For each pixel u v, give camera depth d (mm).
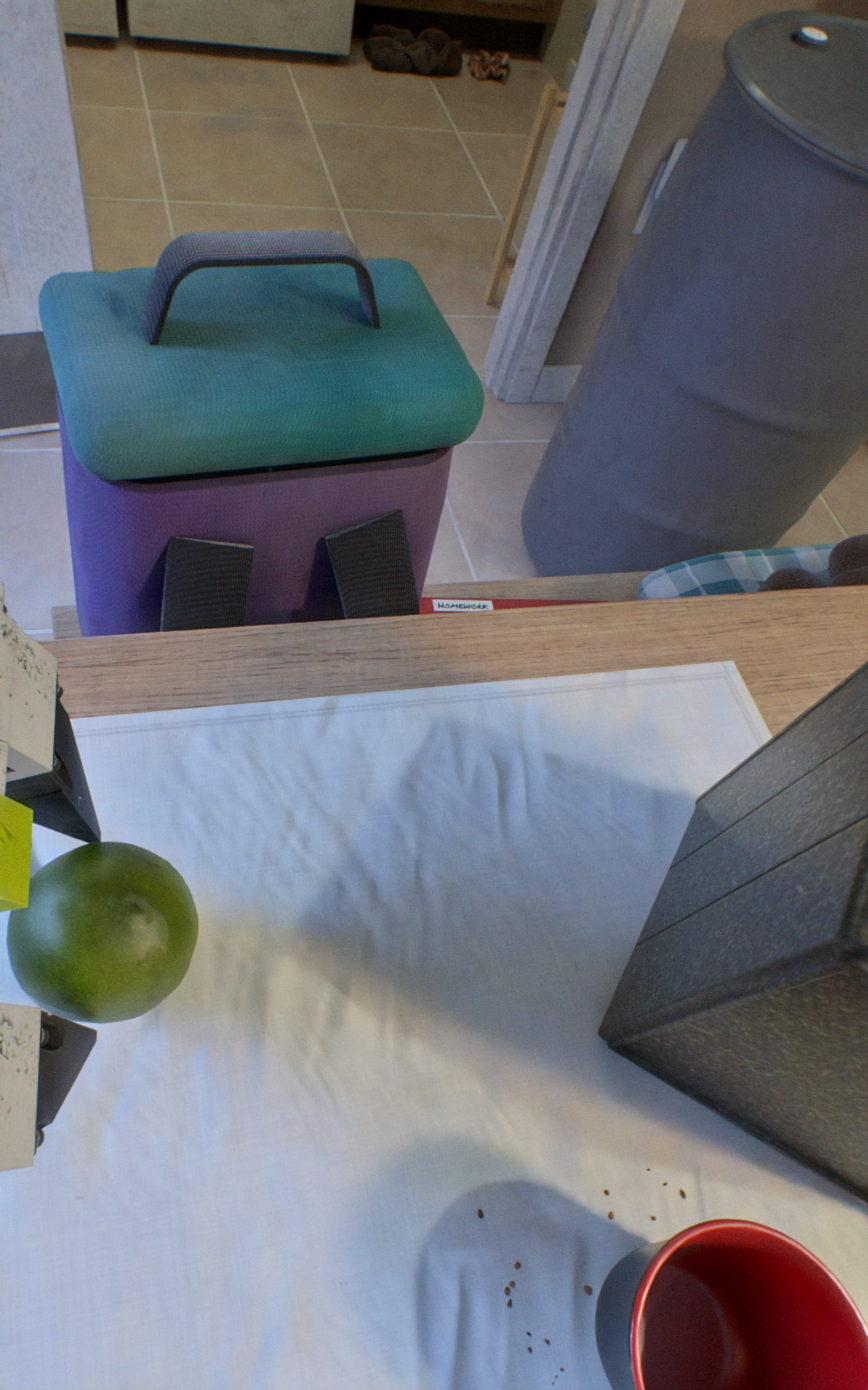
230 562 410
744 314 968
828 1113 273
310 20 2229
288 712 382
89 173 1908
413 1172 297
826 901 214
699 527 1222
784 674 442
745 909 260
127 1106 293
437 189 2106
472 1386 269
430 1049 319
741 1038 263
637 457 1180
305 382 356
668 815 386
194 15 2172
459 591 832
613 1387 260
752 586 797
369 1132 301
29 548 1365
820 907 215
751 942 242
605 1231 297
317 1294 275
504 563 1511
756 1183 313
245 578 420
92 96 2072
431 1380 268
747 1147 319
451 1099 311
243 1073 304
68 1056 231
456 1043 321
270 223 1921
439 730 390
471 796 375
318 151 2111
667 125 1306
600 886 363
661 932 326
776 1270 258
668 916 328
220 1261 275
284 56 2331
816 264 899
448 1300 280
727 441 1092
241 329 367
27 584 1329
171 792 354
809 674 445
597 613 443
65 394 344
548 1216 297
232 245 334
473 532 1537
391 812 365
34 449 1474
